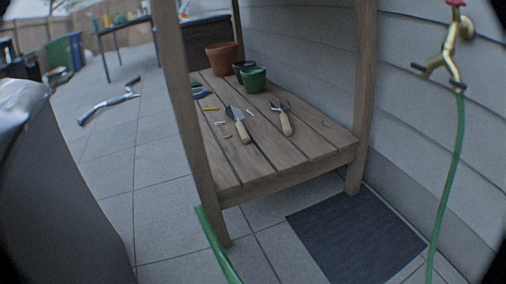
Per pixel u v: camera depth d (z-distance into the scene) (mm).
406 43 526
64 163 450
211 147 753
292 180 671
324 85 982
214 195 583
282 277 591
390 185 734
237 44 1313
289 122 834
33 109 327
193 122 483
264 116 907
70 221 342
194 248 705
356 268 565
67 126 1753
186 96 454
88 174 1100
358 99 651
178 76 432
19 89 353
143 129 1475
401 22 517
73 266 256
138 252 690
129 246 711
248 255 670
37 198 243
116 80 2865
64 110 2202
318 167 688
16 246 136
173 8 372
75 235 333
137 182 1018
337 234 684
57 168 387
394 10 514
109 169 1125
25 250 151
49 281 165
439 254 513
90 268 317
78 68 4757
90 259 343
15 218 160
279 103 957
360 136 687
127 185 1004
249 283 585
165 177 1035
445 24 387
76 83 3462
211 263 653
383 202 754
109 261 450
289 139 751
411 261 532
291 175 661
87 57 5528
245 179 609
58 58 3907
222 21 1625
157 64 3227
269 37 1327
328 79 929
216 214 613
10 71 2115
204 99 1107
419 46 487
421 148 576
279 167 635
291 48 1136
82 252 324
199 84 1272
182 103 457
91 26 5852
